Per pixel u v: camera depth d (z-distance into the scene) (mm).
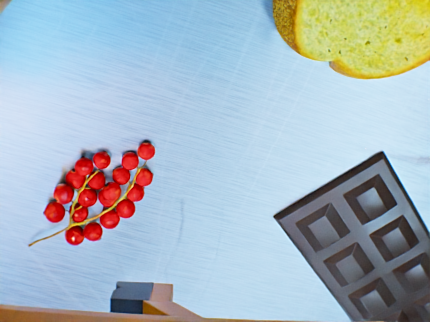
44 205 341
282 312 393
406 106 336
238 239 364
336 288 382
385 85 330
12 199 338
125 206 337
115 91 316
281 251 371
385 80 328
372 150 347
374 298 385
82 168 321
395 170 354
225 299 383
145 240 358
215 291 379
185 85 319
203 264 369
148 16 301
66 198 321
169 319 132
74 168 330
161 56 310
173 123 327
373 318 397
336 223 358
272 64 318
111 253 360
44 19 296
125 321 129
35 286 365
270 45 314
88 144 328
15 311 130
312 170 348
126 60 310
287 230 359
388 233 363
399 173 355
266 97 326
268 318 394
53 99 315
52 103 315
